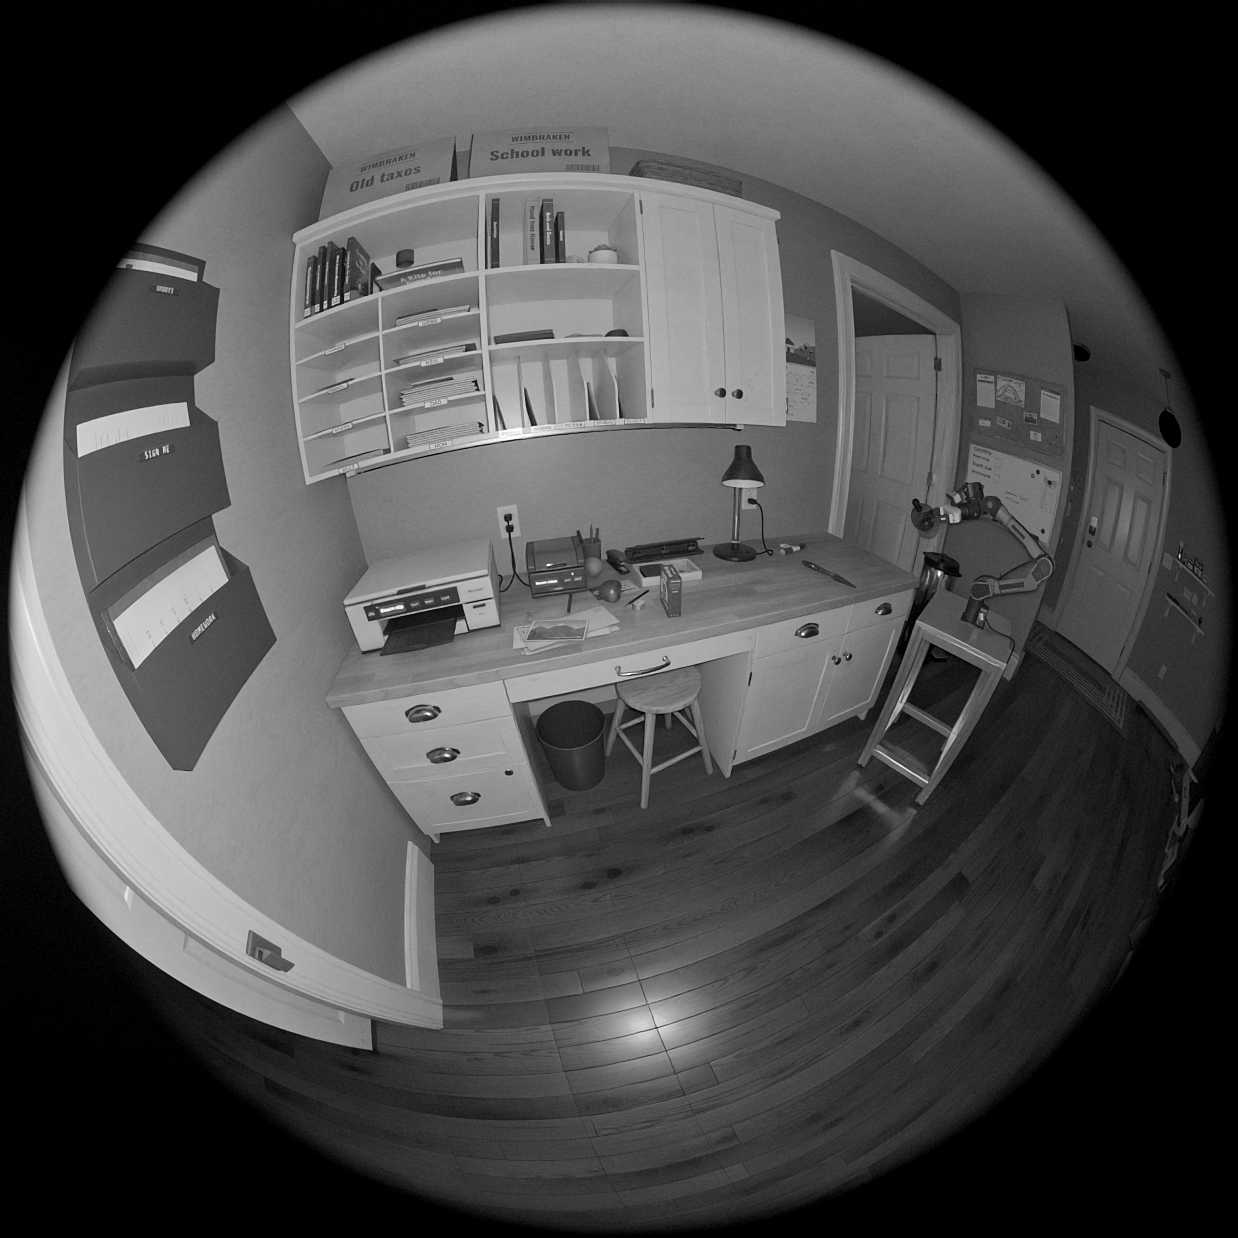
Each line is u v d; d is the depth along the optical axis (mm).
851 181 575
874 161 384
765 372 950
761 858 1082
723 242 711
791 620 1070
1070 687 1347
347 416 906
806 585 1147
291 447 654
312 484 779
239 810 348
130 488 149
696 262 742
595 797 1370
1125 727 800
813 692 1293
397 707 841
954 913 671
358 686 790
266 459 550
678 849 1154
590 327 1005
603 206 660
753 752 1340
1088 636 1521
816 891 931
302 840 491
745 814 1250
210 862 230
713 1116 324
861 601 1105
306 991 258
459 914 923
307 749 621
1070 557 1660
